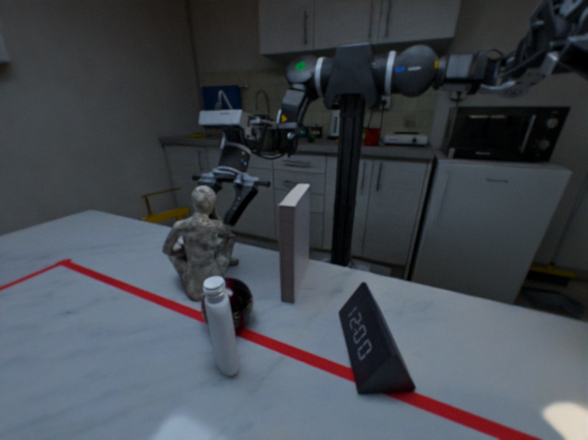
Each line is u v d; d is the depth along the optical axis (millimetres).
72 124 1507
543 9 411
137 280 500
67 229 719
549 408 283
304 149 1552
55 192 1483
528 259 1293
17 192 1333
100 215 821
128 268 539
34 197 1400
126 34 1702
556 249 1638
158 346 357
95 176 1667
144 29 1807
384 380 288
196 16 2105
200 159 1957
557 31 402
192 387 304
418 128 1777
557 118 1147
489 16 1435
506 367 330
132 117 1830
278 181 1757
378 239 1628
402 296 460
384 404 287
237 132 467
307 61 697
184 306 433
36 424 265
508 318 411
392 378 287
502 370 326
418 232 1708
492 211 1275
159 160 2091
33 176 1382
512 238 1286
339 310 412
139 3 1746
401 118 1794
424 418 274
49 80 1379
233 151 464
